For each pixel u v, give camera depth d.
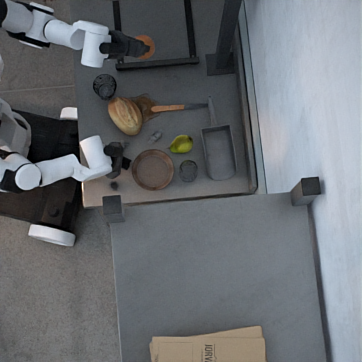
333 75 1.419
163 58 2.729
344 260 1.465
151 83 2.710
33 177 2.200
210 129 2.641
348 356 1.504
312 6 1.538
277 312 1.660
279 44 1.941
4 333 3.292
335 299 1.572
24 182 2.188
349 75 1.309
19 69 3.519
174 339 1.579
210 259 1.678
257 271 1.676
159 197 2.633
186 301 1.659
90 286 3.340
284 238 1.691
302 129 1.750
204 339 1.581
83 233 3.383
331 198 1.525
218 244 1.685
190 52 2.728
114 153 2.356
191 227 1.690
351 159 1.346
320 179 1.610
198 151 2.668
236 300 1.663
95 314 3.317
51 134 3.291
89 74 2.710
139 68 2.720
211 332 1.648
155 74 2.717
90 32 2.219
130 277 1.666
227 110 2.699
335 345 1.611
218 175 2.651
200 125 2.686
